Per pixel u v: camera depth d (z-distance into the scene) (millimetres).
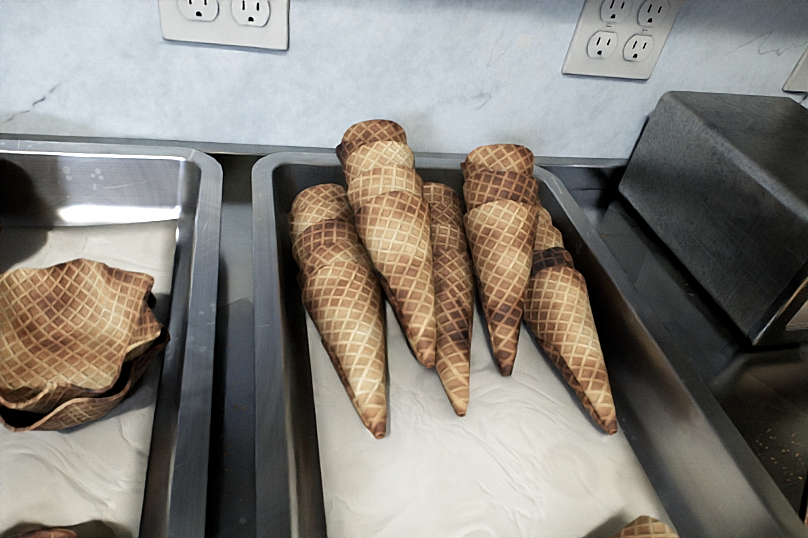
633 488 431
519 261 479
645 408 468
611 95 706
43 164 519
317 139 659
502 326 472
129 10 533
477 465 422
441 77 642
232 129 630
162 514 356
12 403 331
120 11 532
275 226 494
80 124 592
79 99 576
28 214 537
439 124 680
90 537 344
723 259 596
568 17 628
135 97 586
